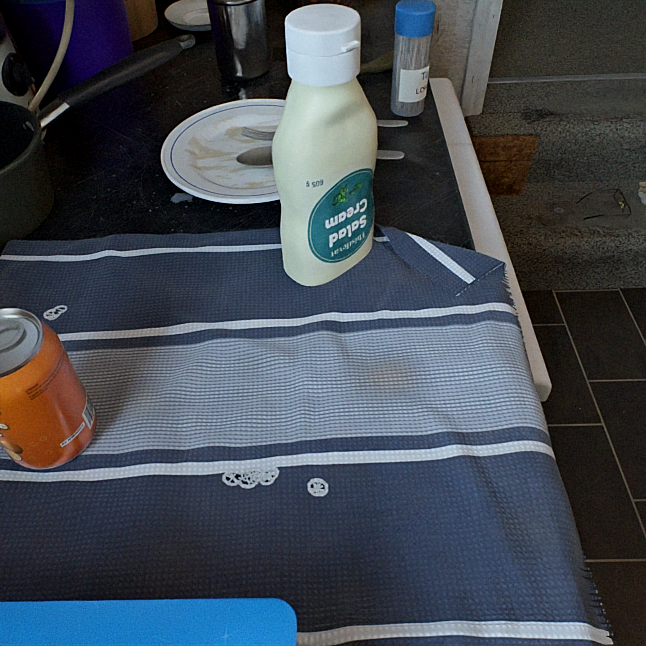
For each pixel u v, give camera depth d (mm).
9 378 343
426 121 726
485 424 436
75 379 395
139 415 446
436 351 478
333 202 476
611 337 1646
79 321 517
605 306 1725
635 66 1847
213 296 531
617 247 1643
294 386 462
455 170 754
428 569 366
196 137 688
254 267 557
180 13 944
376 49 864
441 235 582
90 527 388
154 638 268
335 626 337
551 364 1591
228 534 387
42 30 720
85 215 623
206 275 552
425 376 464
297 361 475
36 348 351
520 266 1696
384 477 411
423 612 345
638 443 1424
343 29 385
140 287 540
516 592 353
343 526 389
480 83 1614
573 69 1847
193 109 765
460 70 1597
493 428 433
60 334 508
